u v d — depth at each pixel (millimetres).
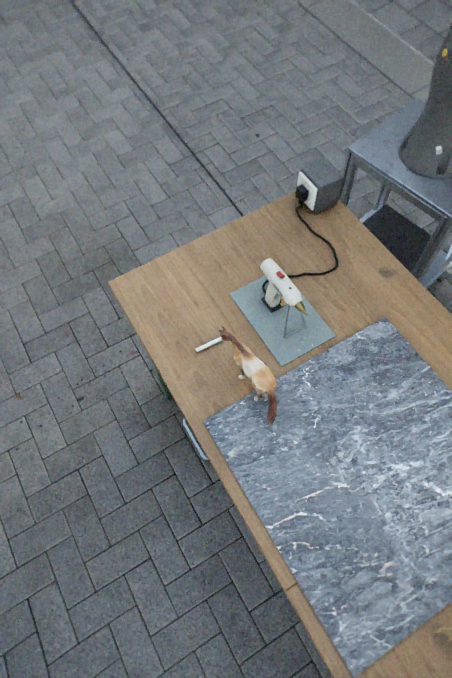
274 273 1158
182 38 3229
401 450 1094
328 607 956
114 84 3033
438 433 1109
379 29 3178
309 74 3010
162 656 1608
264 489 1065
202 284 1333
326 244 1380
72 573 1735
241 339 1247
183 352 1236
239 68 3059
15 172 2701
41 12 3407
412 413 1133
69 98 2983
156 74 3063
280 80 2988
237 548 1752
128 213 2527
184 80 3024
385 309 1272
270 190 2563
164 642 1626
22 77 3103
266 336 1245
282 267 1349
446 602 954
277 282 1150
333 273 1332
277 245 1386
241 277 1339
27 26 3346
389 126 1743
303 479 1072
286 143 2725
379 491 1054
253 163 2662
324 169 1367
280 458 1095
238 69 3056
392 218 2118
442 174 1609
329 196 1393
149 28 3295
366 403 1149
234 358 1115
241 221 1433
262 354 1224
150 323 1280
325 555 999
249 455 1101
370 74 2983
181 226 2473
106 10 3414
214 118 2845
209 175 2633
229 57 3115
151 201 2560
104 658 1613
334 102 2871
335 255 1354
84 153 2752
